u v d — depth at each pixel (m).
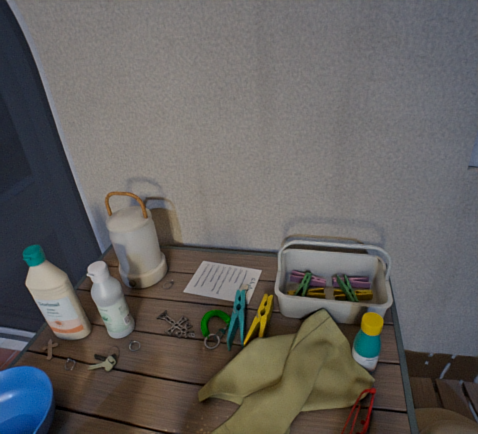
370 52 0.577
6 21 0.744
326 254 0.704
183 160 0.769
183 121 0.717
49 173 0.962
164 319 0.661
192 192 0.812
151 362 0.582
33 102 0.843
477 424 0.701
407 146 0.654
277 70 0.625
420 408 0.728
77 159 0.825
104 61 0.677
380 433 0.458
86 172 0.842
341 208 0.757
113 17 0.625
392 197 0.719
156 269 0.736
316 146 0.690
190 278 0.758
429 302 0.856
